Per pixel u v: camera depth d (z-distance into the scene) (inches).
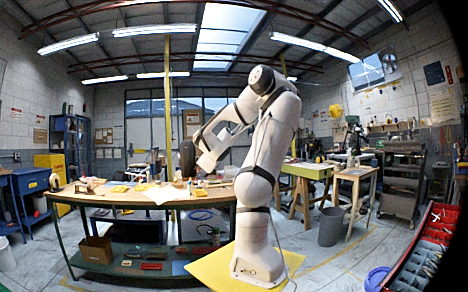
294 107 17.28
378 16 49.17
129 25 97.29
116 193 46.02
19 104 71.62
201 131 31.21
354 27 69.16
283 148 17.63
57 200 39.39
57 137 115.58
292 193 124.11
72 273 37.46
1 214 46.00
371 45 74.90
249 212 19.31
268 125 18.40
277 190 103.63
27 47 70.43
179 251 54.49
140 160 188.62
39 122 92.91
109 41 110.70
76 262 39.62
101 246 48.35
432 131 27.59
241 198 16.31
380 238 33.68
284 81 19.89
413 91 43.19
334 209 56.28
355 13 59.52
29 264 34.58
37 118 90.58
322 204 85.02
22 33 61.76
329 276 31.79
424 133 35.66
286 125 17.35
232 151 198.82
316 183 144.37
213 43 127.39
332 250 44.76
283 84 19.70
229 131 32.49
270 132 18.02
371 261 25.91
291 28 97.23
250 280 15.98
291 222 80.63
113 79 147.94
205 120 194.62
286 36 87.19
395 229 31.00
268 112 18.99
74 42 80.85
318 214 80.88
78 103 150.57
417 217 22.68
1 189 51.72
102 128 184.91
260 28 101.20
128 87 190.39
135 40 116.73
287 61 141.10
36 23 60.57
